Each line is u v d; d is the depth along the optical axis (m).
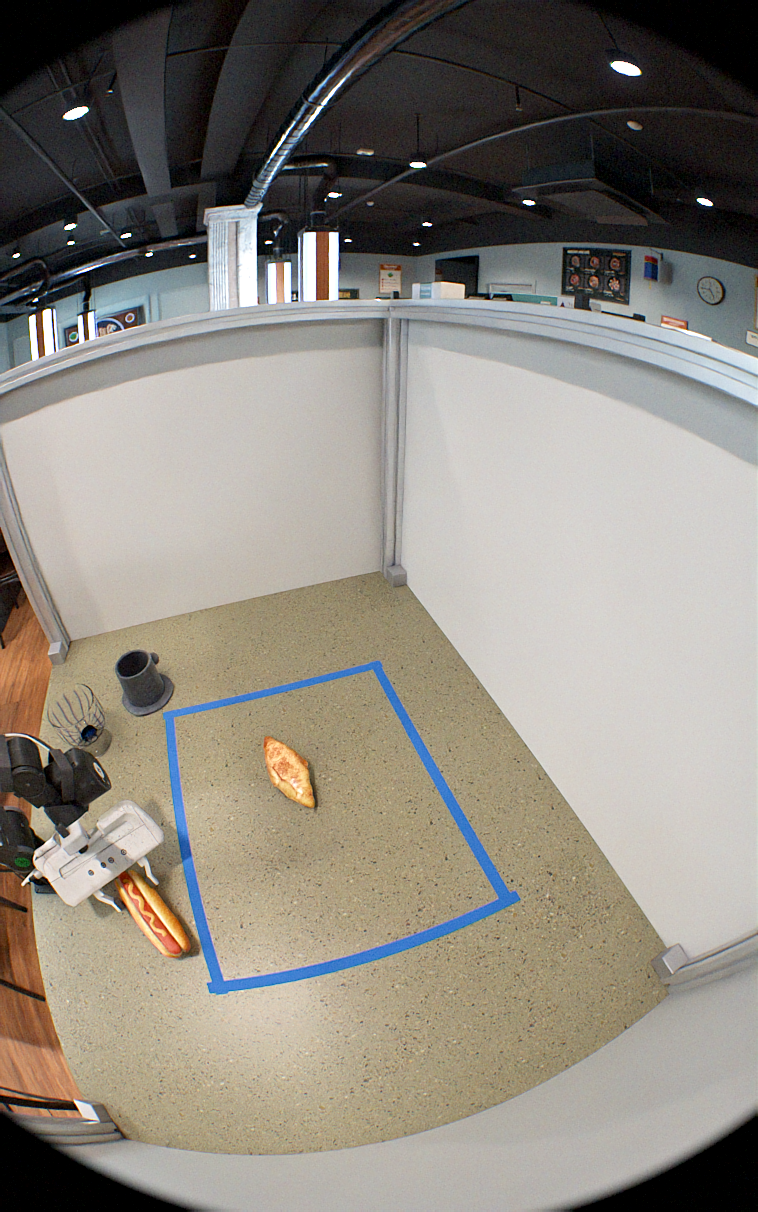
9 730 1.575
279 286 3.913
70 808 0.419
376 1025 0.356
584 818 0.585
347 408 0.873
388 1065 0.302
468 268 5.159
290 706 0.793
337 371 0.817
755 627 0.293
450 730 0.754
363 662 0.888
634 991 0.341
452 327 0.636
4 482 0.619
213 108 1.009
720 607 0.332
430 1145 0.152
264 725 0.756
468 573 0.803
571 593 0.550
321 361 0.792
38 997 0.595
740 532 0.294
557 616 0.587
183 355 0.681
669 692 0.411
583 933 0.441
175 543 0.896
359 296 6.554
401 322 0.761
